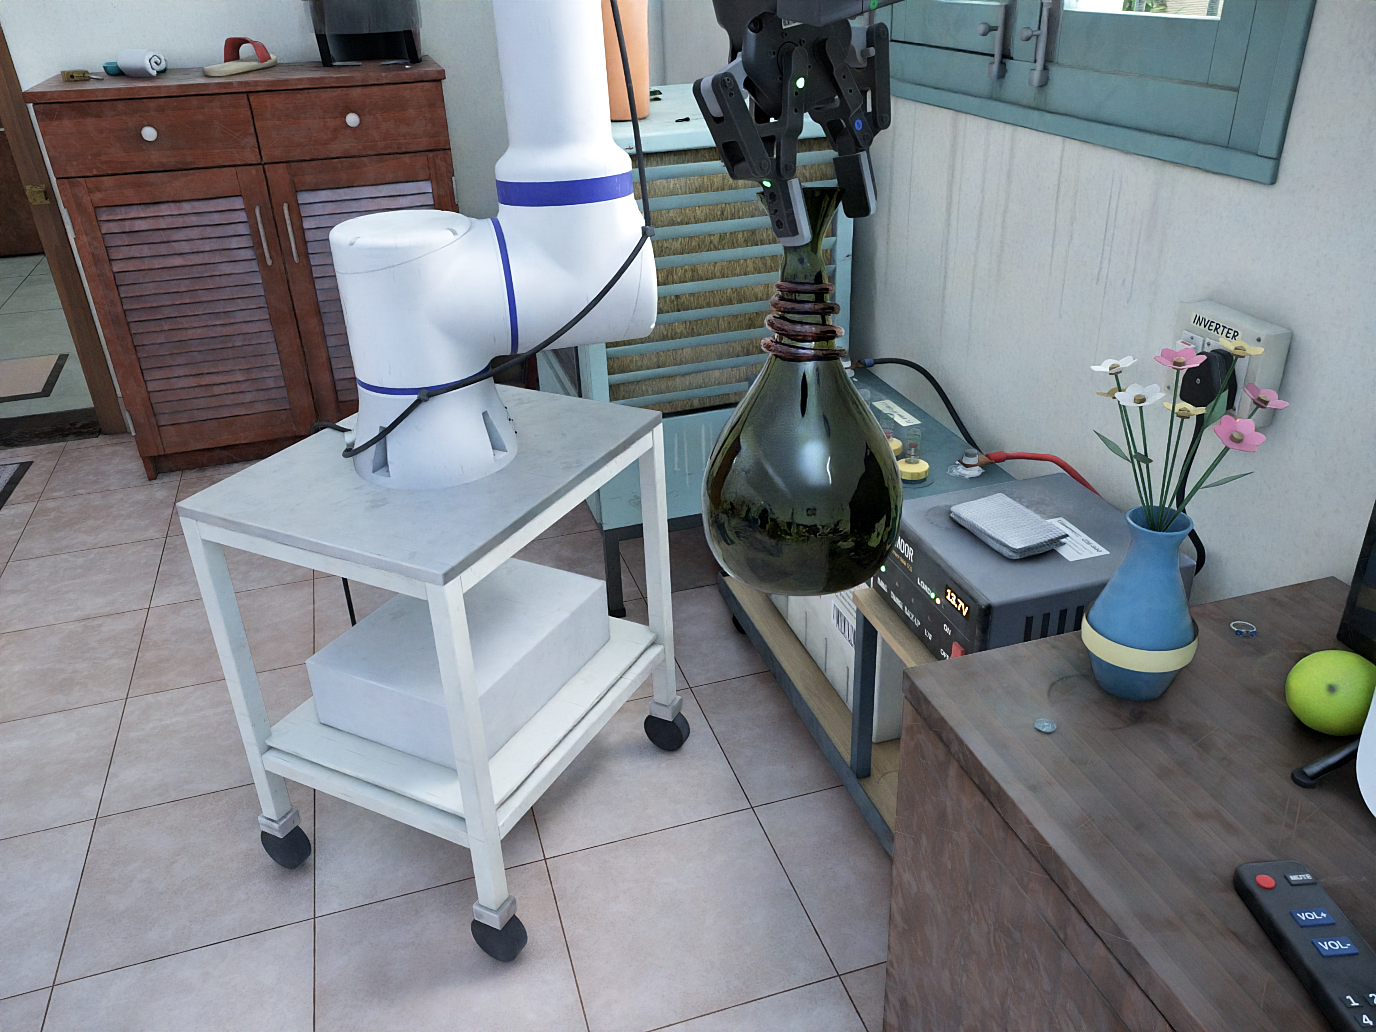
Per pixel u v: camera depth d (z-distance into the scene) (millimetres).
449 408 1266
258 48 2532
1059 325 1444
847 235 1855
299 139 2427
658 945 1387
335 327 2632
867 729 1466
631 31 1725
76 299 2779
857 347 2060
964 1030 971
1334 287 1031
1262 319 1118
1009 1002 877
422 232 1195
